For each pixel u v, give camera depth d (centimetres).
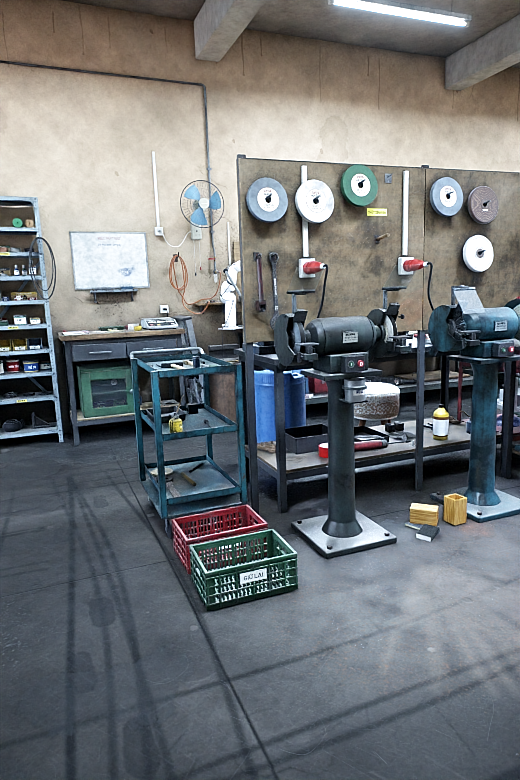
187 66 486.0
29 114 446.6
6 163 445.7
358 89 549.6
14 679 178.6
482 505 294.1
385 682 170.9
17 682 177.1
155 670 179.9
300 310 236.1
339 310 286.9
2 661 187.6
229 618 206.6
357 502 312.6
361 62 546.4
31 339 462.3
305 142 537.4
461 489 318.3
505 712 157.9
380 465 375.4
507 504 295.0
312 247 275.6
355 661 180.7
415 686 168.9
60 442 462.5
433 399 583.4
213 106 499.5
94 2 447.4
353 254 284.9
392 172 286.0
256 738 151.5
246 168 256.9
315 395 516.9
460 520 278.6
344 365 243.7
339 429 256.5
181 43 481.3
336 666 178.7
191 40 484.0
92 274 481.6
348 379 250.4
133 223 489.0
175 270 509.2
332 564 243.8
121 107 471.1
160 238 499.7
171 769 142.9
